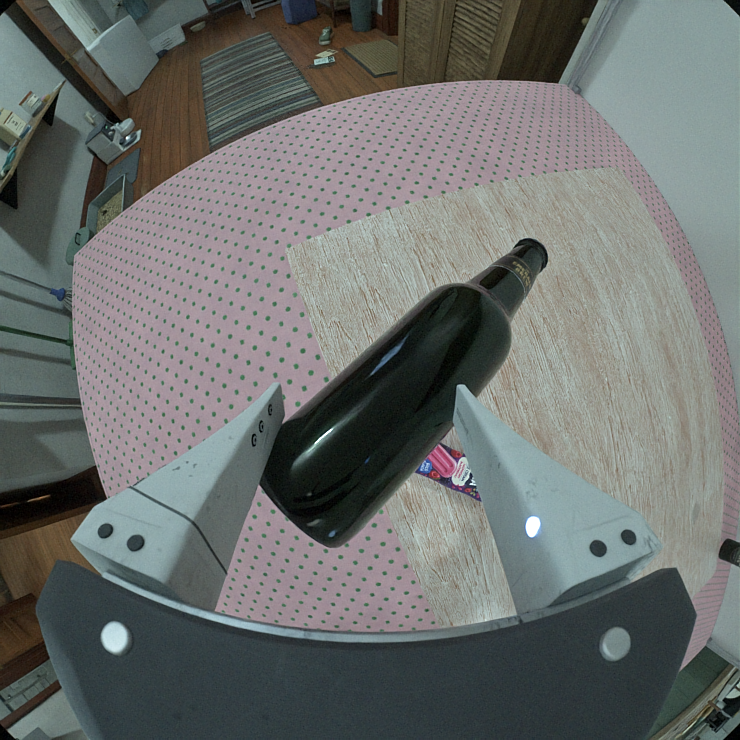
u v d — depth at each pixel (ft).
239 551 1.144
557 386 1.151
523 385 1.159
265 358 1.219
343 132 1.325
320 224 1.268
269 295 1.245
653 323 1.149
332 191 1.284
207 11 4.916
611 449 1.107
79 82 2.644
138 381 1.241
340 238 1.253
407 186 1.270
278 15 5.130
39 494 3.308
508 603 1.059
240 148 1.351
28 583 3.597
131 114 4.832
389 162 1.290
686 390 1.100
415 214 1.250
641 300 1.164
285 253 1.261
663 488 1.058
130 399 1.235
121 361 1.258
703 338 1.118
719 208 0.783
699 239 1.071
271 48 4.723
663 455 1.078
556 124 1.296
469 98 1.331
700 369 1.103
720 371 1.089
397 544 1.123
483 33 1.638
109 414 1.235
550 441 1.130
